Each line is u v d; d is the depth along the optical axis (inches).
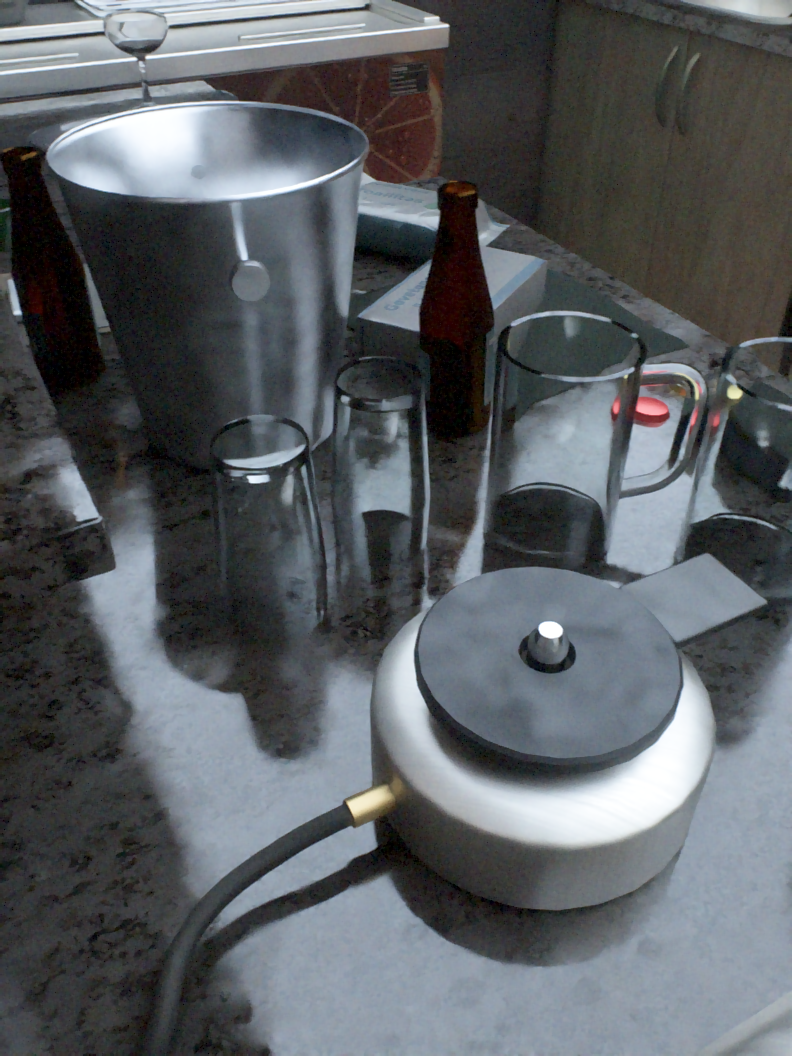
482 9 96.30
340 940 15.42
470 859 15.35
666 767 15.39
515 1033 14.27
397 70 73.60
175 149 26.24
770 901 15.97
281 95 70.45
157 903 15.92
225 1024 14.37
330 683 19.83
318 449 26.83
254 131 26.30
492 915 15.76
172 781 17.87
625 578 22.48
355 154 24.18
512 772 15.31
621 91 95.18
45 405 17.80
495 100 102.89
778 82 78.42
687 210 91.87
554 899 15.48
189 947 14.62
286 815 17.29
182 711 19.22
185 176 26.68
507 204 111.41
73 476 15.97
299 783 17.84
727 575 17.90
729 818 17.26
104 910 15.82
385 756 16.03
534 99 105.12
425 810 15.40
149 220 20.49
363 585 22.27
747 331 89.52
